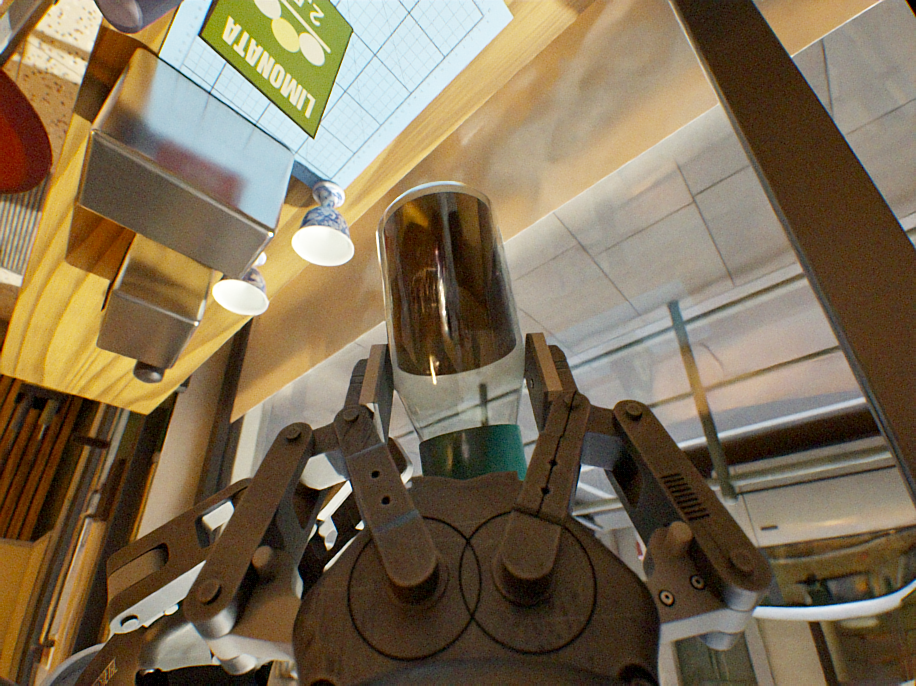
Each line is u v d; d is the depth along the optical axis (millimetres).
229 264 495
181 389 1124
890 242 325
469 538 108
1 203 1860
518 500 108
